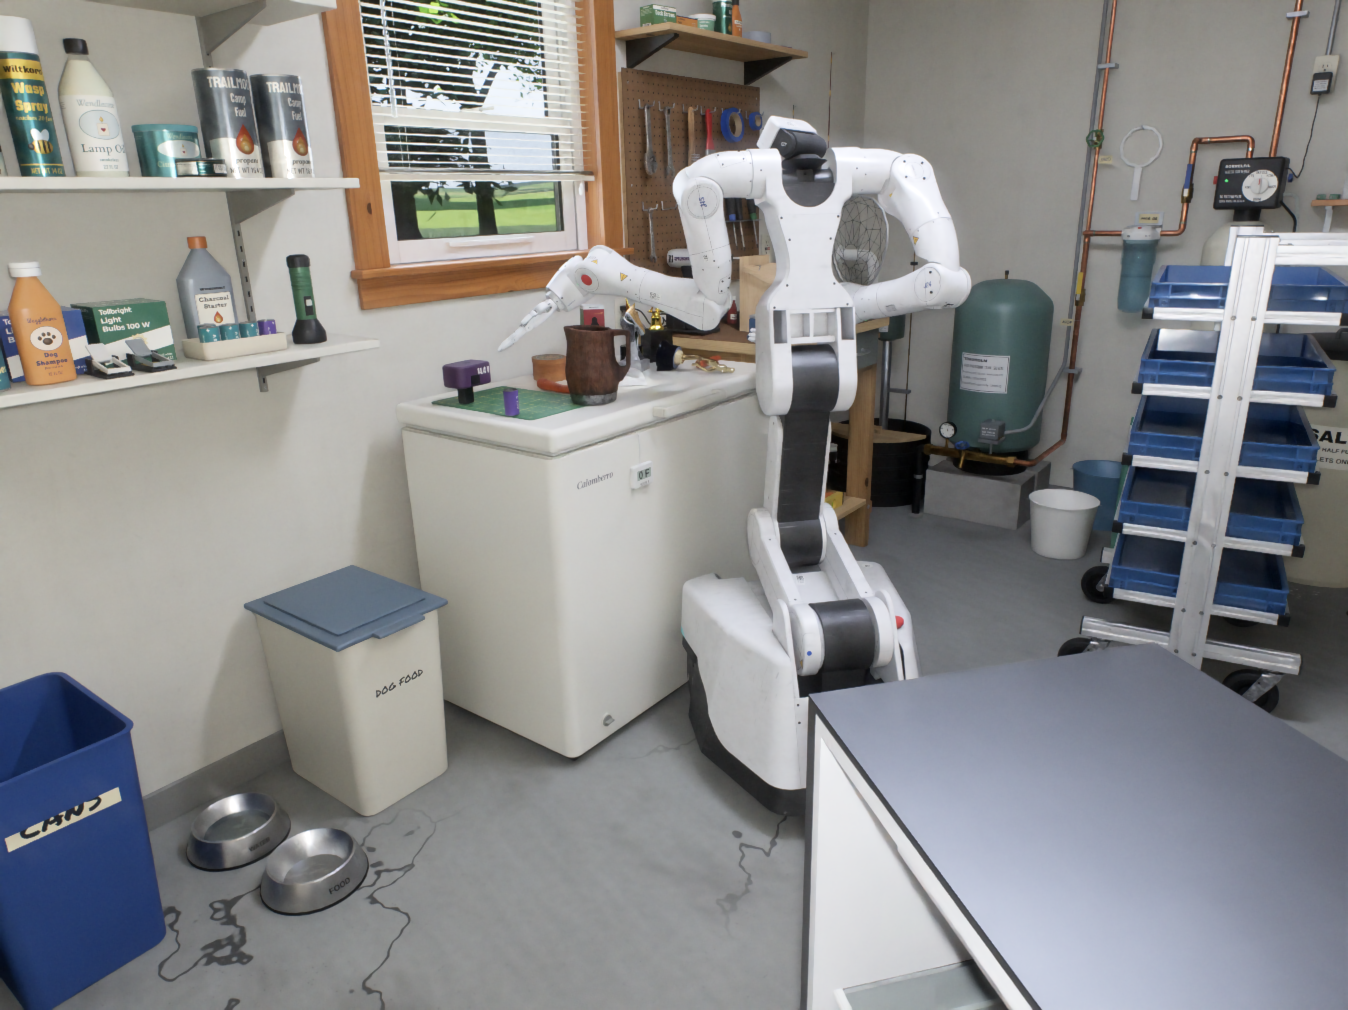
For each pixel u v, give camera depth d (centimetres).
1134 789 79.0
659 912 175.2
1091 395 377.5
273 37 193.7
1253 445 217.1
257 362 176.0
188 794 207.3
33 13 160.1
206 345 171.4
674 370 257.8
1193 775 80.7
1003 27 360.5
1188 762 82.5
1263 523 220.9
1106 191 353.9
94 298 175.6
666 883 182.6
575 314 281.3
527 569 209.2
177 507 195.2
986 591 312.6
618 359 278.2
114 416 182.1
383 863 190.1
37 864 149.8
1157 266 350.1
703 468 240.0
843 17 375.4
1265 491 258.6
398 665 201.2
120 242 177.4
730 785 212.6
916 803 77.9
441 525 225.3
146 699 197.2
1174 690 94.4
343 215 213.8
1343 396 289.7
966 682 97.0
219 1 167.5
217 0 166.7
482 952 166.8
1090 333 371.2
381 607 202.5
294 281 188.6
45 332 150.6
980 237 387.7
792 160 193.0
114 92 172.1
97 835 156.7
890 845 99.7
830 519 222.0
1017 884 68.5
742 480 256.7
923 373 419.8
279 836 196.5
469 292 245.4
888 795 79.0
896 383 429.3
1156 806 76.8
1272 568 247.4
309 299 190.4
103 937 161.4
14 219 163.2
